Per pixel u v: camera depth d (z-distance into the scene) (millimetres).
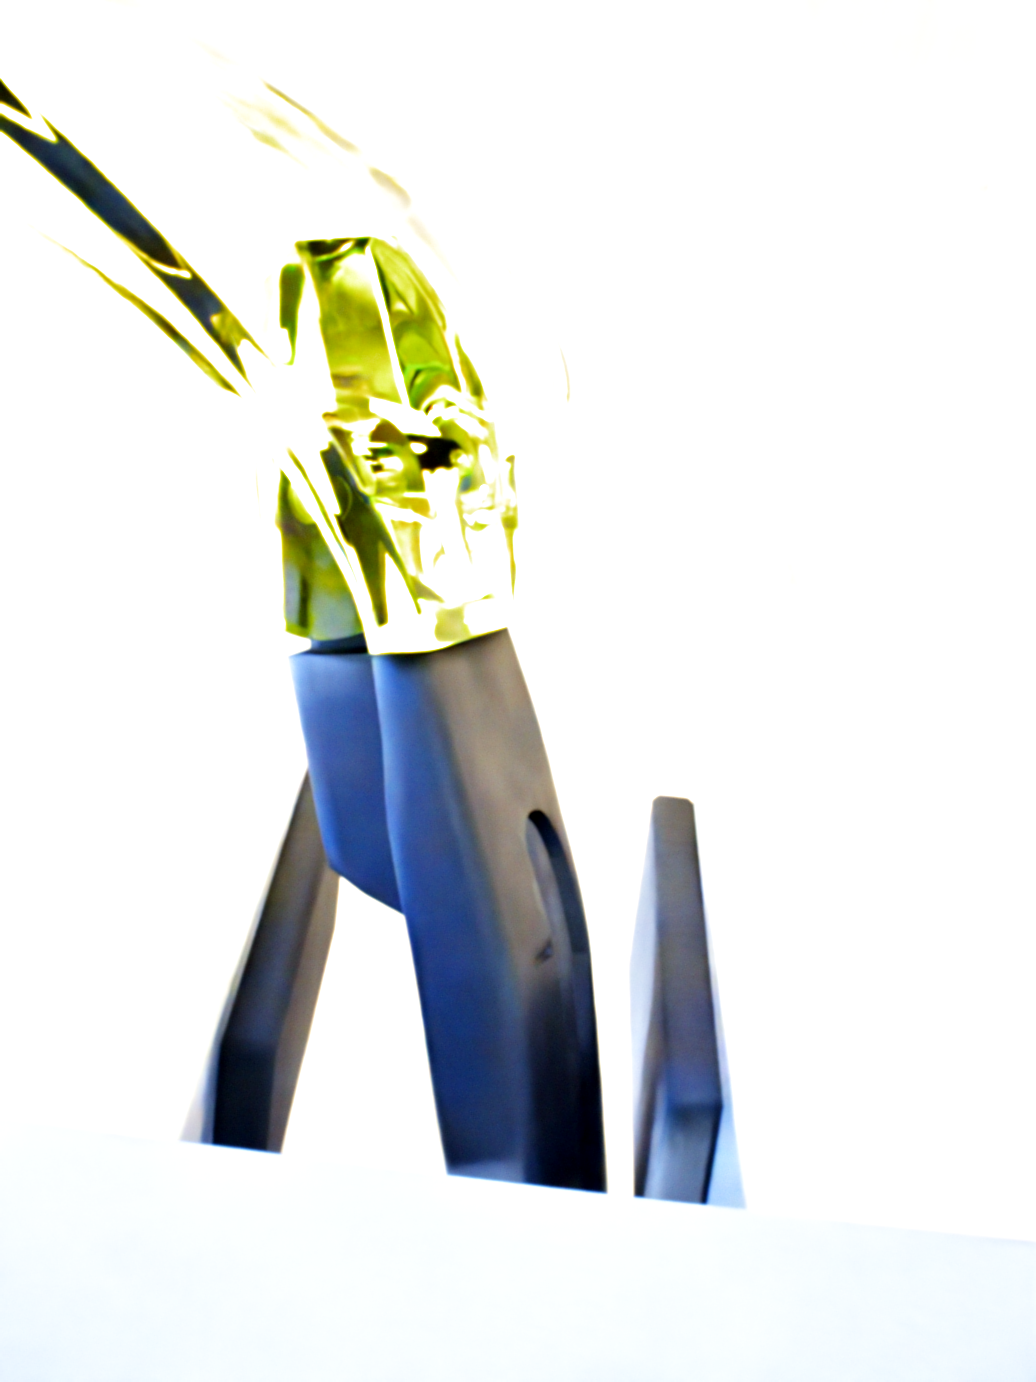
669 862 115
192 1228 51
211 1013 92
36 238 254
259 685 274
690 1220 54
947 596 237
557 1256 52
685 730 257
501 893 96
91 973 94
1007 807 247
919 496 233
